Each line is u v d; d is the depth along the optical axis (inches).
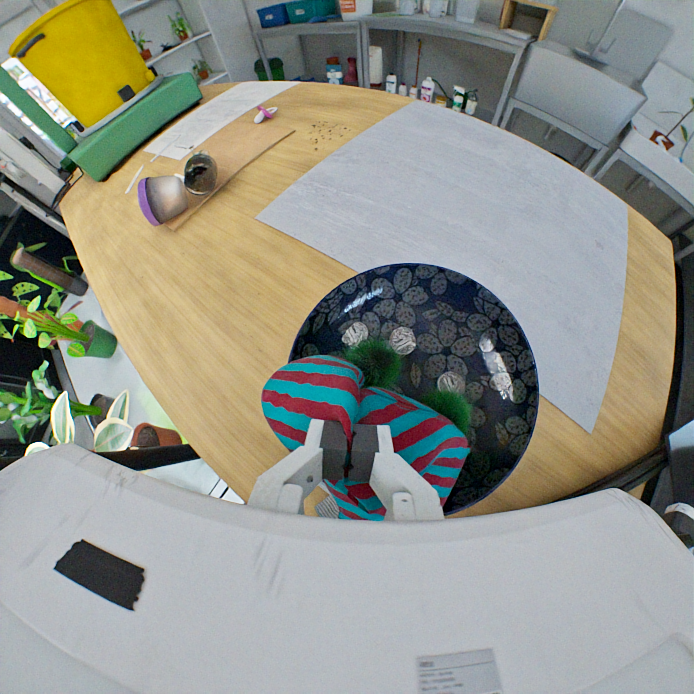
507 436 6.60
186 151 15.34
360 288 8.15
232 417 8.71
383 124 13.42
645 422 6.85
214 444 8.45
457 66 47.15
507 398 7.17
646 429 6.75
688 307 30.47
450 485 5.68
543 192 10.78
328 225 10.78
